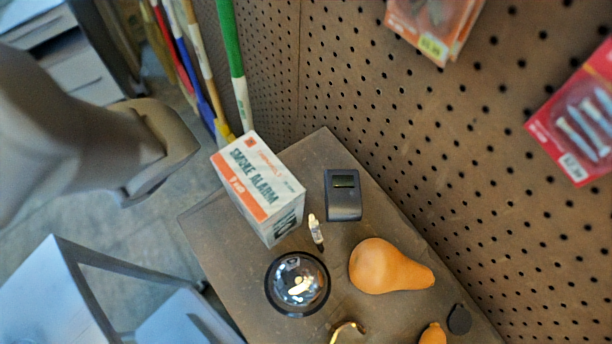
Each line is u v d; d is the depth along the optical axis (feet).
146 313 3.530
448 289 1.077
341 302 1.061
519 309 0.806
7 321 0.897
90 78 3.781
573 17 0.316
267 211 0.818
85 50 3.328
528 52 0.434
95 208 4.232
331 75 1.146
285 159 1.350
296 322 1.022
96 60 3.568
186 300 3.023
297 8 1.052
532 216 0.619
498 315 0.938
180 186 4.474
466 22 0.504
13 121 0.221
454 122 0.727
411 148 0.964
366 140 1.199
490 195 0.734
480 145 0.683
